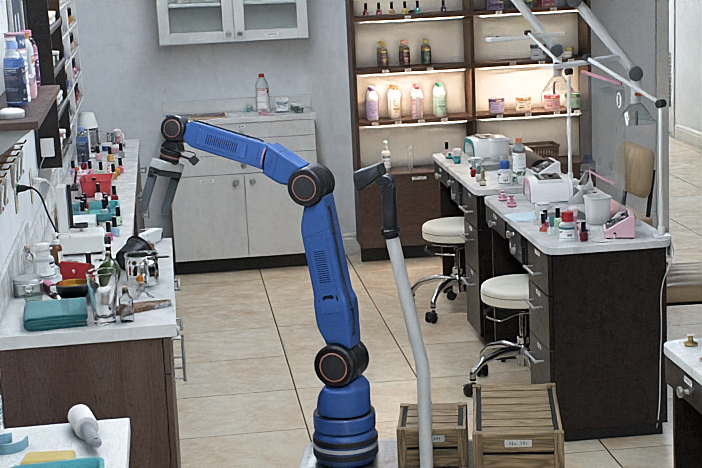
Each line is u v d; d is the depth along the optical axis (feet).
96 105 29.308
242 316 26.091
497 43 30.035
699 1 40.966
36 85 16.161
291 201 29.178
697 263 21.414
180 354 23.962
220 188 28.952
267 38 28.822
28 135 19.166
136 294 15.278
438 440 15.949
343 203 30.307
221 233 29.124
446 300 26.550
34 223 18.688
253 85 29.619
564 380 19.054
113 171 23.671
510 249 20.879
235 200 29.034
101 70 29.192
